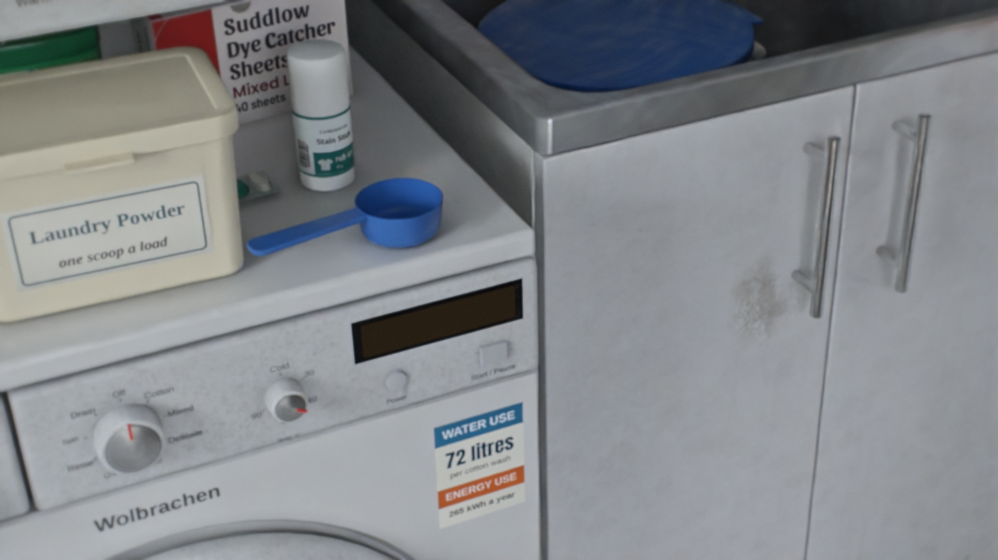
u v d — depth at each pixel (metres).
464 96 1.297
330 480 1.110
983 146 1.374
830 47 1.273
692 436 1.393
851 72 1.264
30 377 0.962
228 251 1.021
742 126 1.242
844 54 1.252
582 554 1.406
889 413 1.499
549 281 1.233
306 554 1.096
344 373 1.064
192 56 1.050
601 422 1.335
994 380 1.545
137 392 0.999
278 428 1.062
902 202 1.364
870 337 1.433
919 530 1.613
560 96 1.203
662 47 1.367
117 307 1.004
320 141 1.115
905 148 1.333
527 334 1.119
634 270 1.266
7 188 0.938
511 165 1.235
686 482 1.420
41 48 1.108
